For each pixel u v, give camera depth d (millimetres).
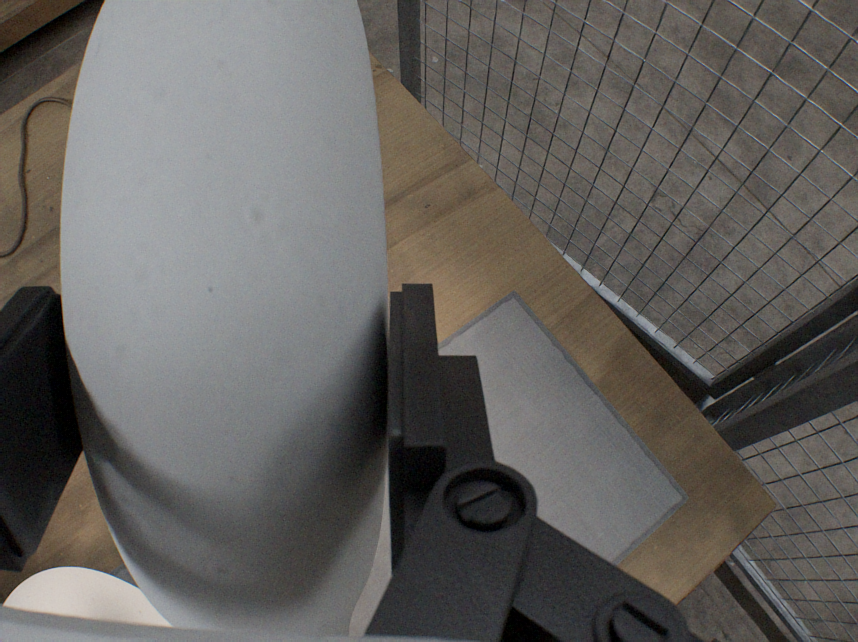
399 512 80
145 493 88
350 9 112
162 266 81
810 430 1236
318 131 92
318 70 94
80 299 85
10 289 490
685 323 1320
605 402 469
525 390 471
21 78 1551
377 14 1637
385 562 422
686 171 1469
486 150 1470
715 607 1102
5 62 1578
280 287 86
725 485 447
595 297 502
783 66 1629
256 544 94
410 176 539
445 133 558
